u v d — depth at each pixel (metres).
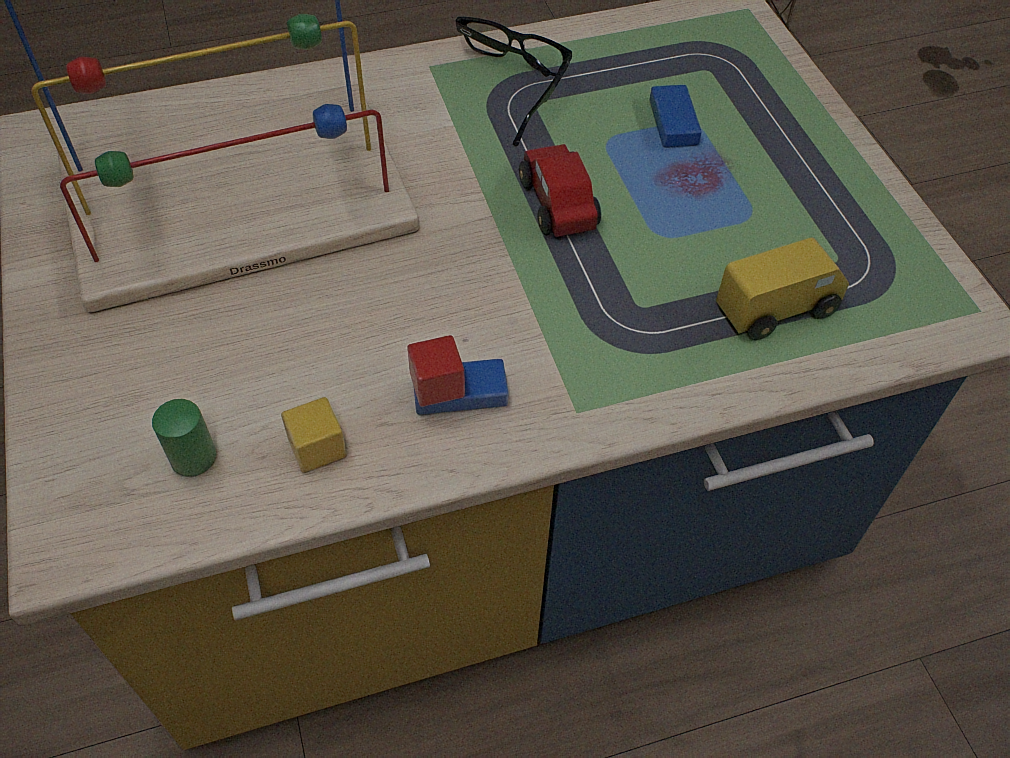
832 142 1.075
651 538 1.071
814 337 0.916
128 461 0.831
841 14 2.062
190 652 0.956
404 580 0.973
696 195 1.025
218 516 0.802
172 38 1.992
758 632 1.273
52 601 0.759
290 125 1.050
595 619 1.212
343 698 1.168
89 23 2.018
